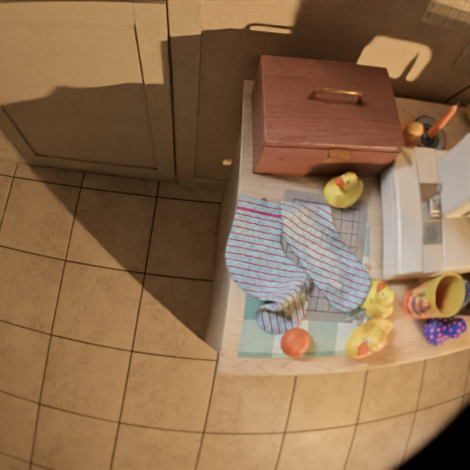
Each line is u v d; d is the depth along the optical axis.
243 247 0.652
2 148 1.473
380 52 0.718
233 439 0.991
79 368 1.183
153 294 1.313
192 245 1.394
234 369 0.548
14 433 1.034
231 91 0.942
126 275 1.356
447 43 0.635
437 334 0.477
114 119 1.127
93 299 1.317
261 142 0.645
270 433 0.985
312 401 1.028
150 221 1.454
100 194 1.524
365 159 0.629
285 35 0.742
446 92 0.768
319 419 0.980
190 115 1.047
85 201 1.513
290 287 0.581
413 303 0.513
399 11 0.610
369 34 0.684
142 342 1.224
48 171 1.590
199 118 1.075
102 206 1.498
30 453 0.987
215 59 0.848
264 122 0.633
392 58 0.724
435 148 0.693
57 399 1.118
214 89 0.946
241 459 0.938
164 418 1.064
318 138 0.607
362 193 0.681
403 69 0.743
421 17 0.603
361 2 0.621
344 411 0.977
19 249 1.430
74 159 1.435
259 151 0.660
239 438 0.990
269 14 0.703
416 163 0.619
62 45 0.865
